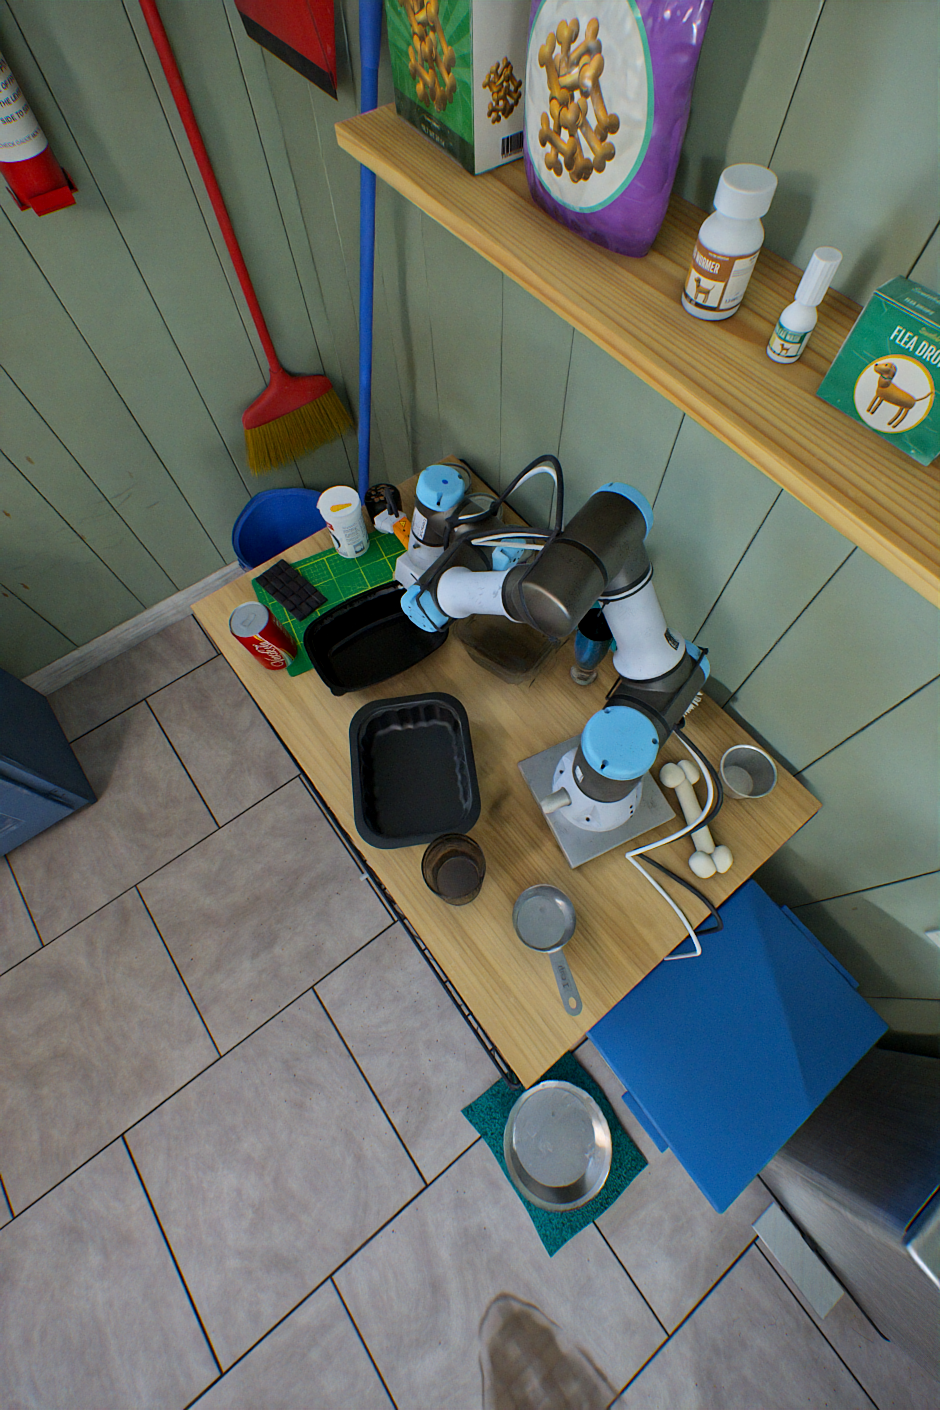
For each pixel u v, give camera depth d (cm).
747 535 76.0
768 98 48.4
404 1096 130.7
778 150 49.8
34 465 127.8
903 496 42.3
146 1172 125.4
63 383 120.3
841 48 43.2
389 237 103.5
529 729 96.4
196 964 142.2
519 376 95.8
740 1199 122.7
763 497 70.8
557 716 97.3
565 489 103.3
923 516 41.5
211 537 169.4
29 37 86.6
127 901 148.3
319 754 94.9
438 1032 135.8
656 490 85.0
